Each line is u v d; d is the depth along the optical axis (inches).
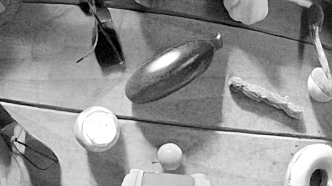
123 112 12.42
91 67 12.56
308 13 13.99
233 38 13.45
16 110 11.92
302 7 14.25
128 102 12.50
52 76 12.32
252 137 12.83
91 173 11.89
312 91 12.61
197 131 12.62
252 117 12.96
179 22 13.29
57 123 12.05
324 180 12.26
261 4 11.96
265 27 13.74
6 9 11.72
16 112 11.91
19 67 12.22
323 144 12.02
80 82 12.42
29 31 12.51
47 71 12.33
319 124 13.30
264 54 13.51
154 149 12.32
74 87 12.36
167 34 13.14
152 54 12.92
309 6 14.33
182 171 12.29
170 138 12.45
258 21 13.75
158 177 6.08
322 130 13.27
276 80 13.37
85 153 11.99
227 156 12.58
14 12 12.09
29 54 12.36
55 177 11.69
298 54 13.74
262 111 13.06
